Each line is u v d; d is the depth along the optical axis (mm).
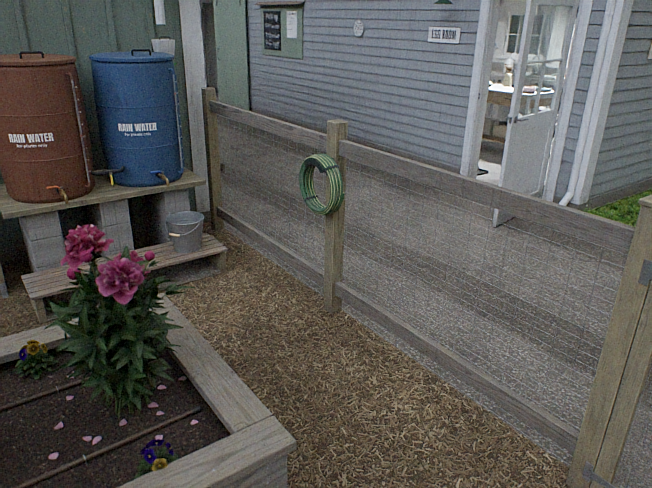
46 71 3176
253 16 9455
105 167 4252
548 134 5213
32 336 2113
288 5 8468
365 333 3254
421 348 2829
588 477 2121
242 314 3435
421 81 6583
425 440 2439
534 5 4213
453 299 3665
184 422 1795
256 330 3264
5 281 3796
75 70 3396
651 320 1784
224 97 10910
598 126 4963
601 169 5307
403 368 2936
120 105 3539
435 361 2760
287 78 9000
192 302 3566
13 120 3194
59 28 3746
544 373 2917
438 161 6646
